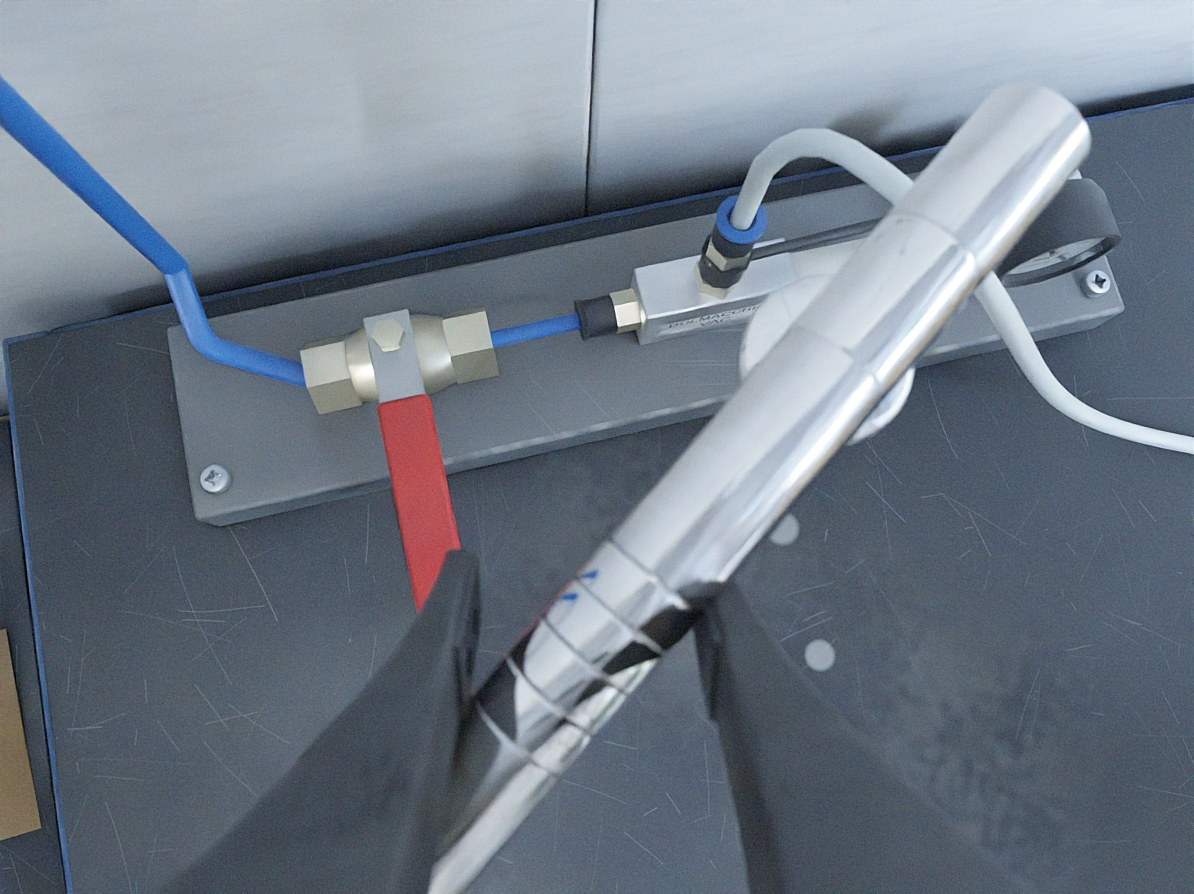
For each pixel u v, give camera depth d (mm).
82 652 308
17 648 402
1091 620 325
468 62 263
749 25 277
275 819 87
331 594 315
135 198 288
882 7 284
